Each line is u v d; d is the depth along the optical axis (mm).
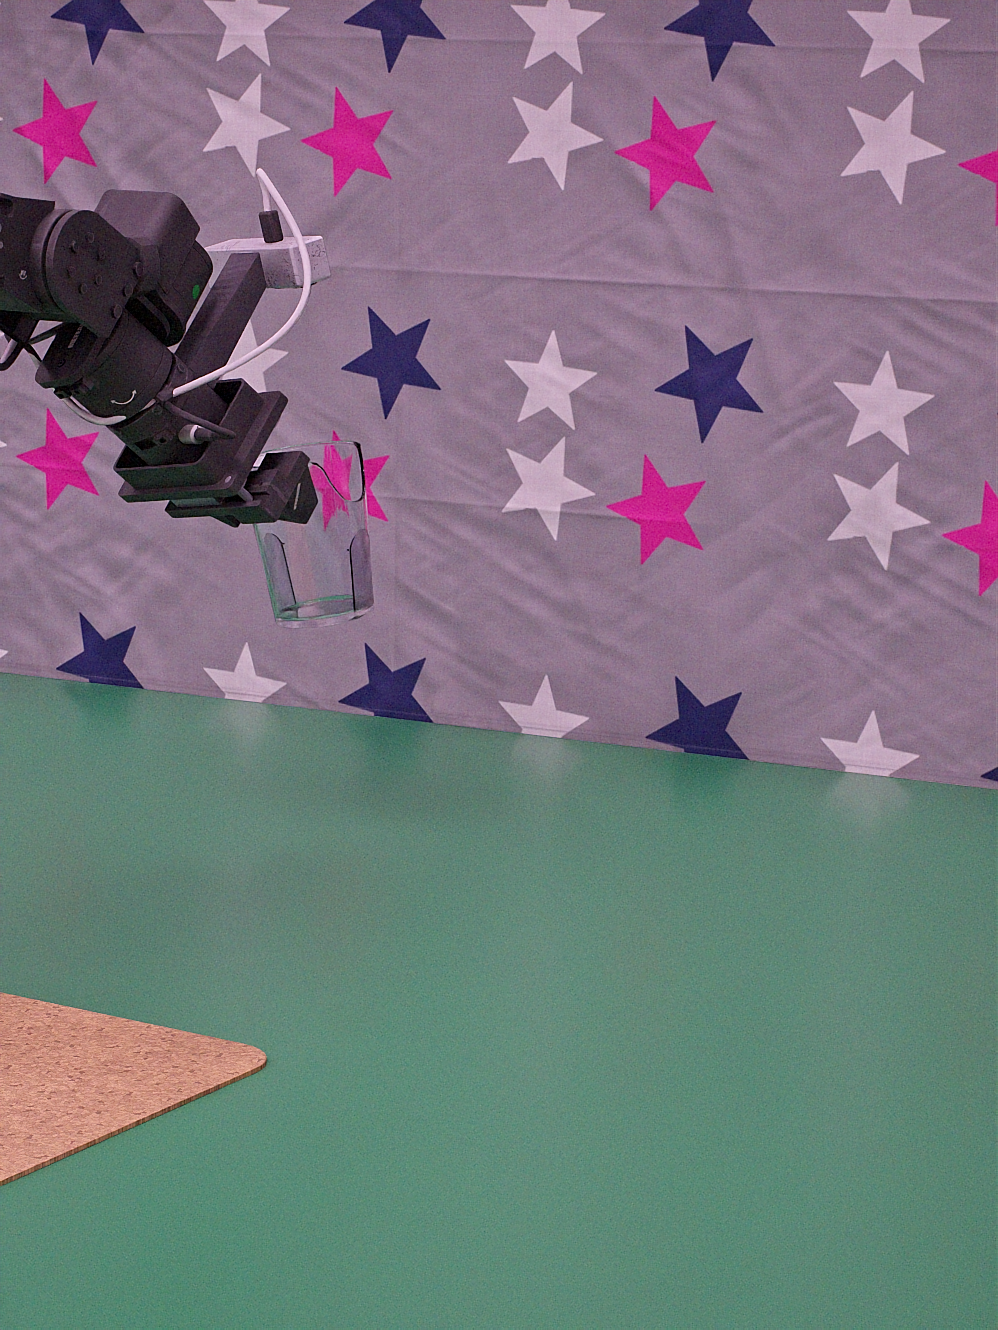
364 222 2379
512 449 2358
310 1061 1639
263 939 1852
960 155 2182
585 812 2159
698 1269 1377
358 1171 1486
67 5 2455
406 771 2266
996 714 2236
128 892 1945
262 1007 1726
